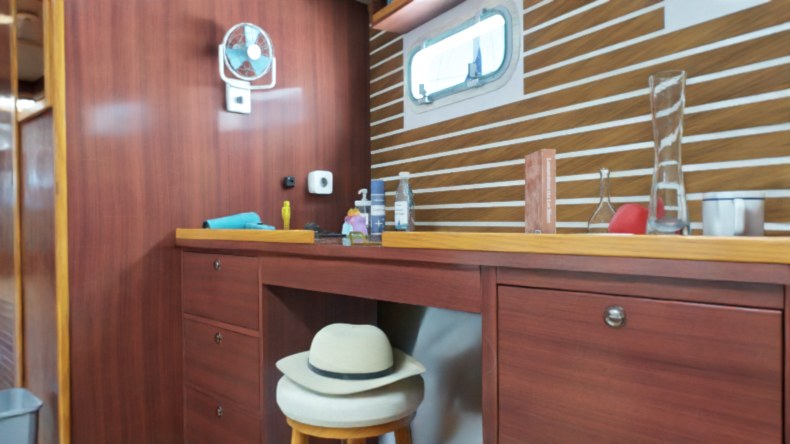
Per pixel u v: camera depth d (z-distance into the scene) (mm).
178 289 1675
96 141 1507
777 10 960
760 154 987
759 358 636
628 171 1224
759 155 988
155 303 1625
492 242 872
